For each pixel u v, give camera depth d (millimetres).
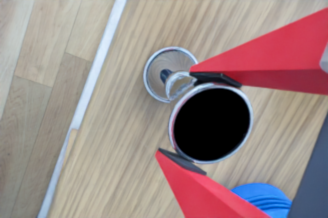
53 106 1275
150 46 213
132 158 246
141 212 270
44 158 1360
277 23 227
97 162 240
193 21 213
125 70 216
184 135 159
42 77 1219
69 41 1187
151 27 208
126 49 210
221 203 94
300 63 87
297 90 109
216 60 135
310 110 266
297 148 280
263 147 271
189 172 126
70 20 1158
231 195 112
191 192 112
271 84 116
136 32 207
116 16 1076
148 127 238
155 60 212
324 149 52
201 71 145
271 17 224
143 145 243
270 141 270
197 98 191
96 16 1173
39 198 1435
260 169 281
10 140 1293
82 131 230
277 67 95
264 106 254
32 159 1349
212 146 156
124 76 218
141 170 252
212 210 97
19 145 1311
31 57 1180
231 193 116
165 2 204
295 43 92
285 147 277
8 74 1186
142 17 204
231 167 272
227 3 213
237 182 281
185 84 156
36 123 1289
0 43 1137
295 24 95
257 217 91
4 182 1364
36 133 1306
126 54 212
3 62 1165
